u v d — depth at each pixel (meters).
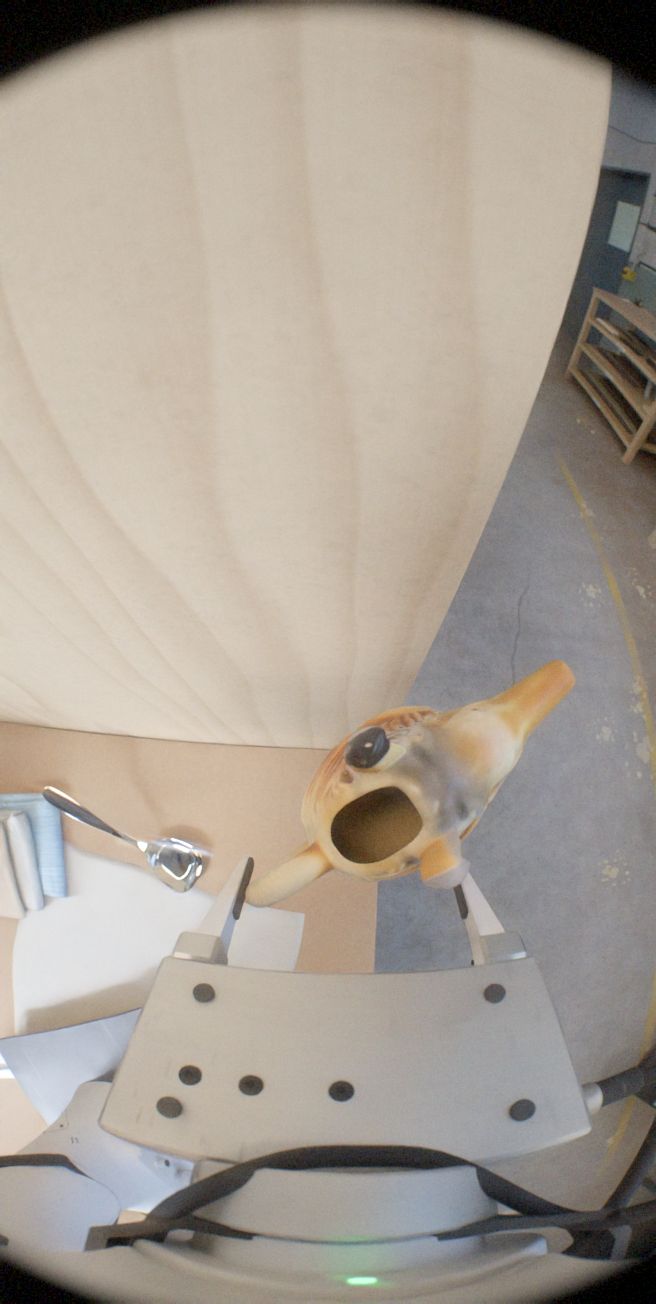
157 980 0.087
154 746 0.459
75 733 0.466
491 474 0.106
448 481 0.110
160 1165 0.161
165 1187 0.140
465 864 0.098
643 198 0.778
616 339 1.576
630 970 0.881
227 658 0.237
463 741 0.119
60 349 0.066
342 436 0.099
